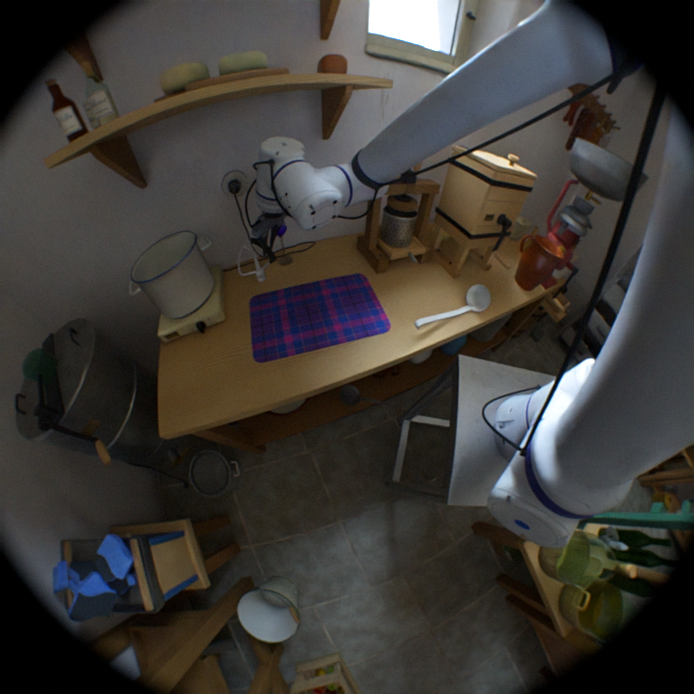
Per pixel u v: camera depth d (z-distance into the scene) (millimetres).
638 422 75
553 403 302
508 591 560
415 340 628
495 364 593
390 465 1124
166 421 470
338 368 578
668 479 540
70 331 379
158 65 203
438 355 1263
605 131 630
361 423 1260
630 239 844
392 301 706
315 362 586
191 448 1108
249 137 468
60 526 279
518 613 508
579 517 129
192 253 498
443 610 608
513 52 83
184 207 547
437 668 391
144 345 886
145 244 562
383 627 577
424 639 512
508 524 245
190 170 467
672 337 50
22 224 237
